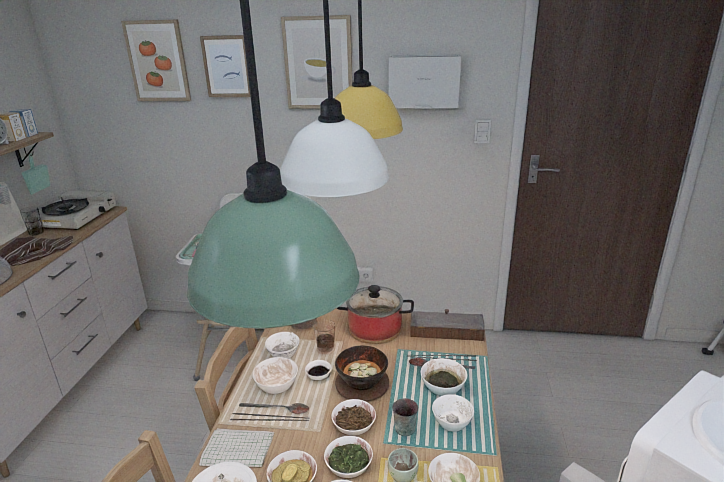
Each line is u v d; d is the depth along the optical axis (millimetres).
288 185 992
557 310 3021
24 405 2262
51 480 2230
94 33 2717
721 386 1040
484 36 2454
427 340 1826
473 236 2897
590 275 2897
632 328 3000
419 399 1559
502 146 2661
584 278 2910
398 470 1252
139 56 2715
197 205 3067
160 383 2777
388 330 1797
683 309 2902
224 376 2814
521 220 2818
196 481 1297
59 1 2672
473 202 2812
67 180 3035
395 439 1421
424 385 1614
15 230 2618
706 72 2385
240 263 580
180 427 2487
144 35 2664
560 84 2497
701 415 953
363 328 1791
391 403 1546
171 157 2958
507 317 3089
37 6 2700
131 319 3048
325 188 954
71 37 2744
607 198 2699
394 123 1361
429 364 1632
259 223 590
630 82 2449
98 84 2834
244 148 2870
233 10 2567
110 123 2922
